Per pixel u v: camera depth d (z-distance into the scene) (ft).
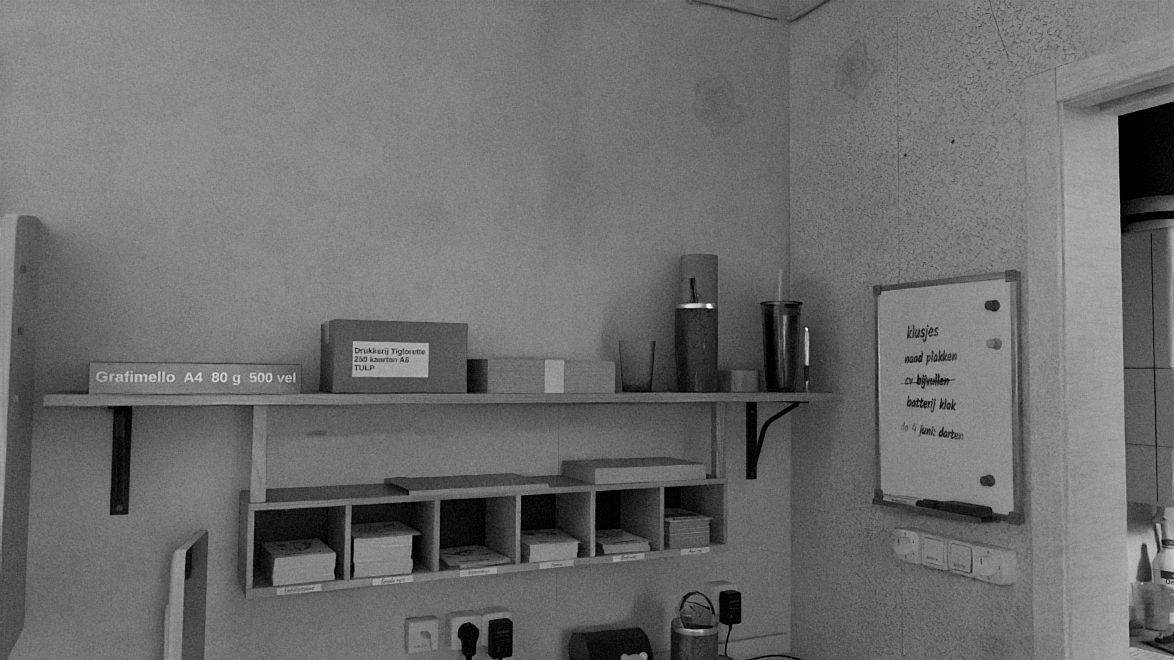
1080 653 4.722
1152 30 4.418
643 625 6.206
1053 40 4.914
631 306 6.271
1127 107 4.893
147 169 4.914
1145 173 7.325
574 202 6.102
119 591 4.766
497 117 5.871
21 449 4.267
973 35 5.408
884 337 5.945
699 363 5.764
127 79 4.888
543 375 5.232
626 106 6.322
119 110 4.864
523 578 5.816
